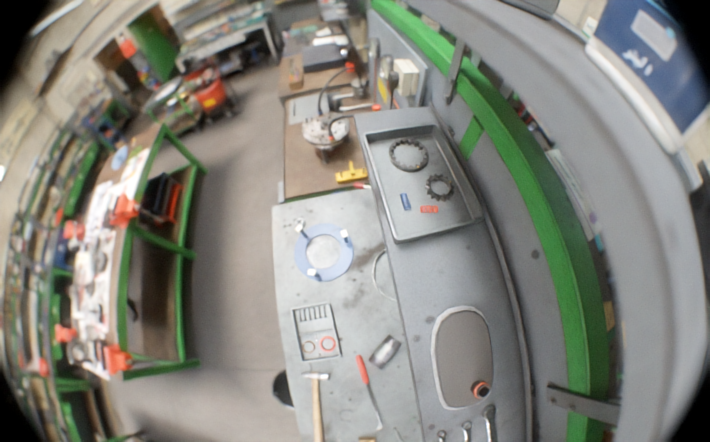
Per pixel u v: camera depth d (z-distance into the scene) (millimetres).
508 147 311
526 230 312
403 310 334
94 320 735
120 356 580
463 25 90
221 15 2148
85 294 808
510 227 357
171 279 1487
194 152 2331
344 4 829
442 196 388
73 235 924
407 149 447
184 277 1712
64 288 1246
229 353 1453
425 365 297
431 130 450
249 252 1776
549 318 257
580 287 199
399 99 729
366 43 1050
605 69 53
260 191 2002
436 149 445
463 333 291
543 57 52
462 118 437
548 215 251
